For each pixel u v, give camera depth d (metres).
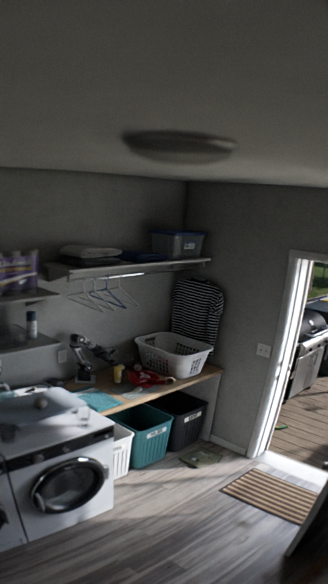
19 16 0.291
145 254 2.850
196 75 0.506
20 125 0.928
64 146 1.363
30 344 2.437
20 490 1.922
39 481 1.966
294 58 0.391
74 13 0.295
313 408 4.273
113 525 2.354
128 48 0.404
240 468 3.143
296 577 1.809
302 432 3.751
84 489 2.293
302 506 2.581
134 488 2.816
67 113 0.799
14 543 1.963
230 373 3.344
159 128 0.967
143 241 3.182
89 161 1.928
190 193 3.334
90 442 2.198
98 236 2.878
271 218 2.885
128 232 3.055
